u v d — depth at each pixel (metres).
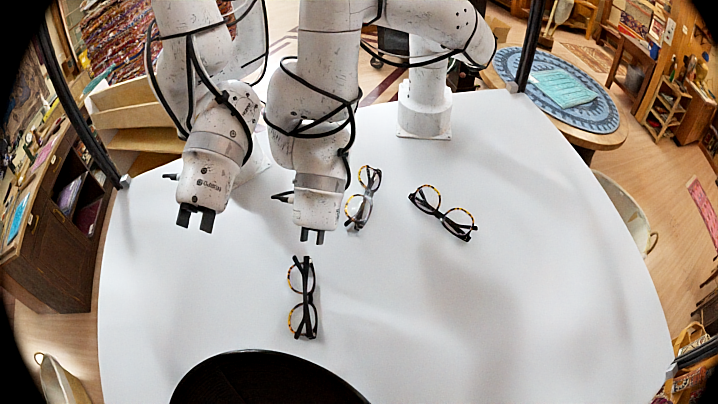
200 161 0.286
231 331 0.435
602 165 1.679
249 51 0.446
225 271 0.500
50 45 0.214
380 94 2.111
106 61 1.611
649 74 1.634
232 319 0.448
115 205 0.607
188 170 0.287
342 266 0.504
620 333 0.376
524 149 0.651
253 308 0.461
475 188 0.588
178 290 0.475
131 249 0.526
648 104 1.812
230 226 0.556
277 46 2.796
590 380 0.340
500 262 0.493
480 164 0.625
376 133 0.689
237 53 0.442
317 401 0.340
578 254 0.487
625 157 1.734
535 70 1.512
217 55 0.265
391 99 2.069
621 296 0.420
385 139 0.676
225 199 0.299
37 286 0.741
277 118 0.380
